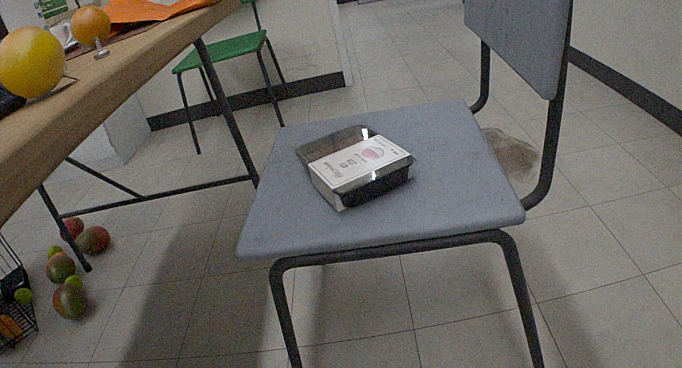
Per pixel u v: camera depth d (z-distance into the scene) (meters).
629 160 1.290
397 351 0.900
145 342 1.049
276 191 0.699
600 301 0.873
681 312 0.777
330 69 2.349
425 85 2.192
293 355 0.699
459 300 0.984
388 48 2.938
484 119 1.741
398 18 3.780
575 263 0.988
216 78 1.024
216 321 1.078
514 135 1.582
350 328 0.983
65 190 2.054
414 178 0.650
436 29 3.181
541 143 1.495
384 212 0.593
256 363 0.941
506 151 1.496
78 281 1.263
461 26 3.142
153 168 2.016
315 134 0.856
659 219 1.031
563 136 1.505
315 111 2.177
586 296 0.896
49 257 1.434
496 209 0.547
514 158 1.447
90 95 0.380
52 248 1.444
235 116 2.376
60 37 0.824
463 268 1.070
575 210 1.152
